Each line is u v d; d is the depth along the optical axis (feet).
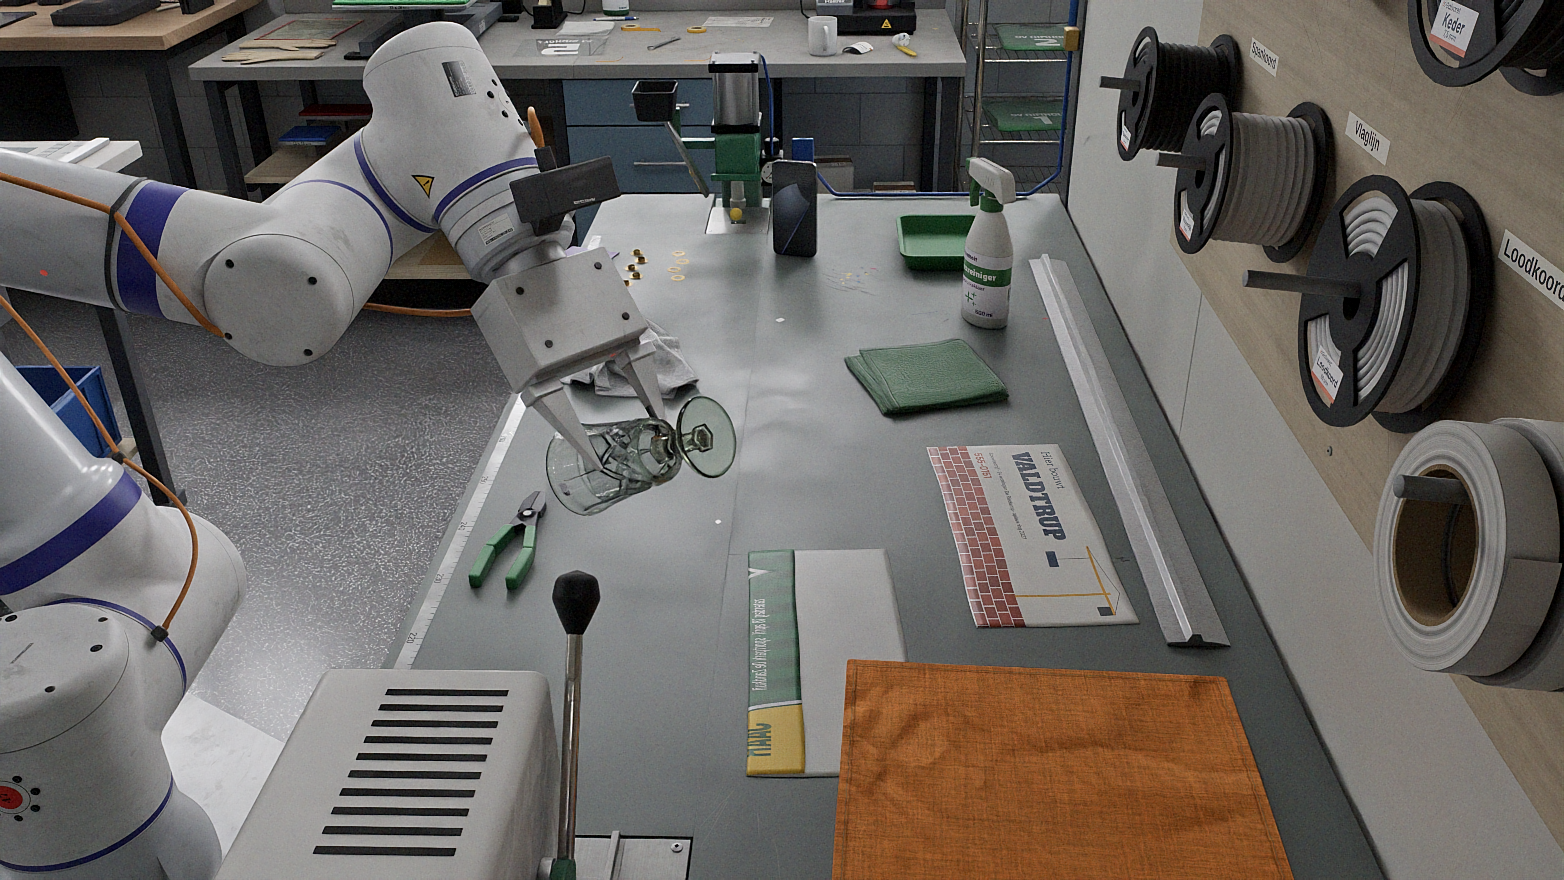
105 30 12.208
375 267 3.266
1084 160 7.199
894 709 3.794
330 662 8.602
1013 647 4.048
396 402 11.891
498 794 2.661
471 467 10.833
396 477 10.706
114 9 12.444
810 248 6.965
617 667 3.988
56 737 3.499
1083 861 3.285
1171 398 5.350
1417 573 2.241
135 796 3.754
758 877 3.257
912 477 4.961
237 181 12.641
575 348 3.317
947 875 3.251
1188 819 3.404
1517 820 2.657
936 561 4.466
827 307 6.405
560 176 3.112
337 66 11.960
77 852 3.674
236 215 3.039
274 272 2.958
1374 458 3.174
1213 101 3.581
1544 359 2.423
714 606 4.256
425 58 3.319
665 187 12.467
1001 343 6.010
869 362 5.747
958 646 4.056
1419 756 3.097
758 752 3.645
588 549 4.559
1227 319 4.349
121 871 3.779
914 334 6.111
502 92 3.426
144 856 3.830
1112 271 6.475
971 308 6.155
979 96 12.552
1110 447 5.106
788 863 3.296
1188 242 3.678
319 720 2.863
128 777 3.716
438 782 2.691
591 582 3.034
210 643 4.225
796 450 5.156
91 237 2.964
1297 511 3.909
